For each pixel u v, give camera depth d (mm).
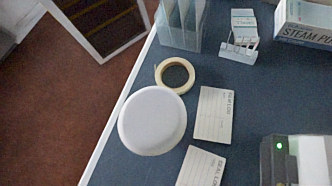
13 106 1288
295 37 536
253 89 492
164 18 592
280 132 444
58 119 1258
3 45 1332
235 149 424
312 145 326
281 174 340
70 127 1237
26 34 1557
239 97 481
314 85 503
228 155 418
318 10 531
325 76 516
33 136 1205
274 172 341
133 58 1488
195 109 463
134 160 408
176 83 493
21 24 1417
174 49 541
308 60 538
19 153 1159
